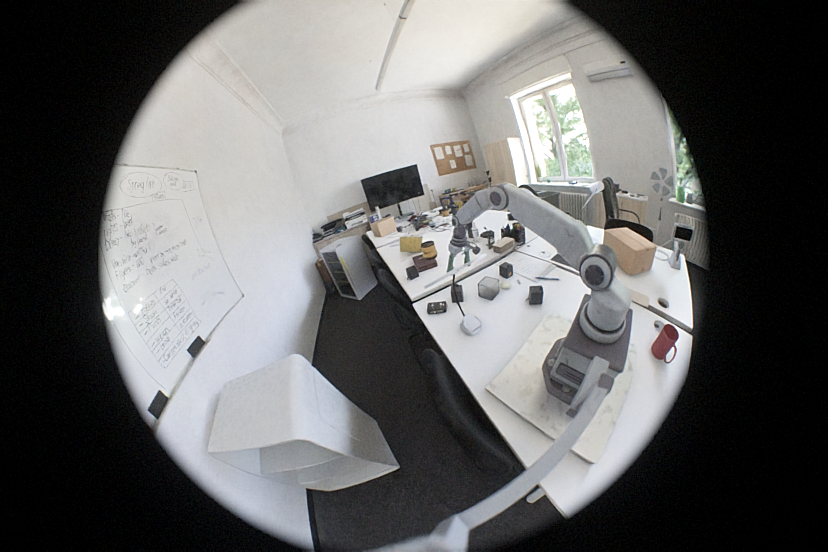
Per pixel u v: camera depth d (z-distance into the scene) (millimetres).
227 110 848
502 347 535
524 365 423
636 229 570
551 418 238
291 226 2410
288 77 1330
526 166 2984
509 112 2586
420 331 1082
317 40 888
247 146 1353
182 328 363
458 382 564
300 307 1851
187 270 493
